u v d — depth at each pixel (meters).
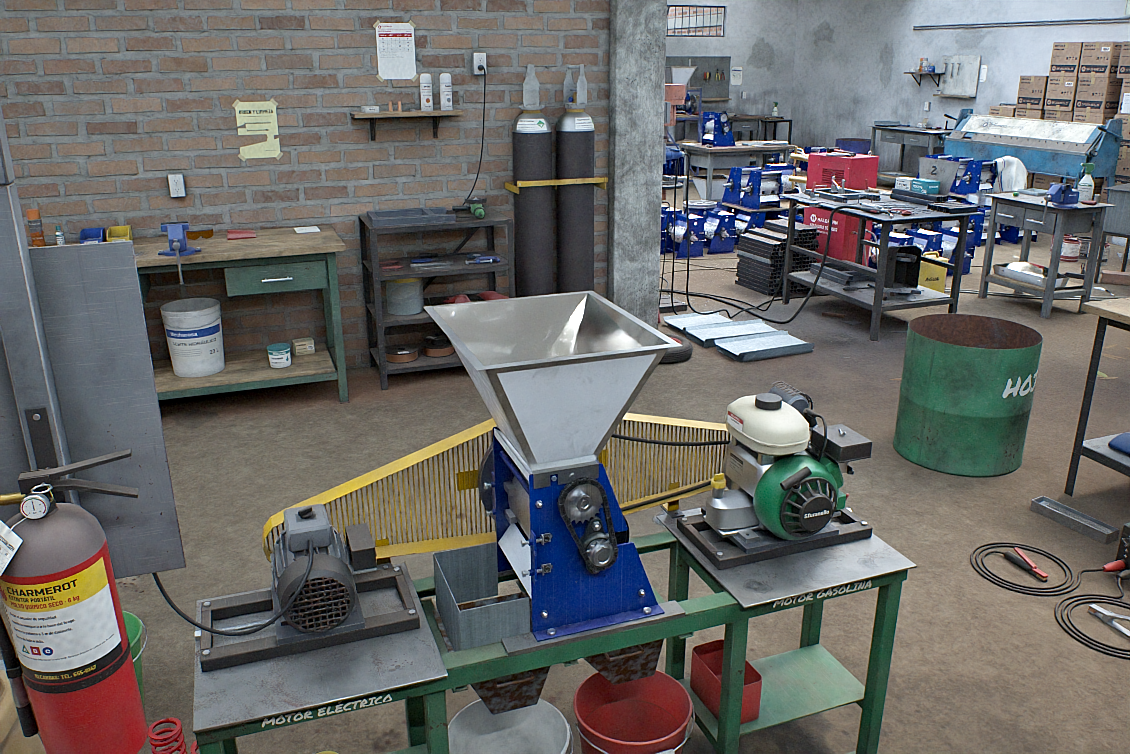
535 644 1.832
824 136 15.214
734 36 15.219
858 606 3.043
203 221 4.899
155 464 1.495
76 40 4.425
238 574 3.255
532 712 2.222
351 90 4.958
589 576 1.870
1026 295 7.025
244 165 4.887
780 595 1.994
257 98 4.801
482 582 2.080
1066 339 5.942
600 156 5.581
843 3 14.312
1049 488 3.867
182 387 4.582
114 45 4.490
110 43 4.481
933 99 12.744
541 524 1.789
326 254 4.618
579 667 2.748
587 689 2.283
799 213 9.162
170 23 4.548
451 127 5.208
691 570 3.270
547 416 1.679
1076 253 8.193
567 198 5.360
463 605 2.079
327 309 5.182
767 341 5.757
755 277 7.185
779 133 16.096
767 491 2.056
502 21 5.122
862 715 2.314
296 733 2.475
